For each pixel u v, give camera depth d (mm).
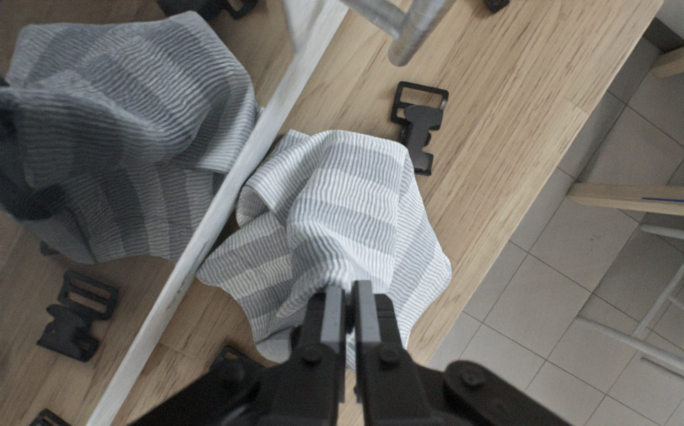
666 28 1042
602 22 202
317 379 69
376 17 117
